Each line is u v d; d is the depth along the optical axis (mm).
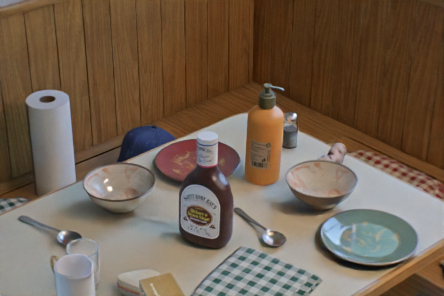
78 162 2851
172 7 2943
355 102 2991
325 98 3082
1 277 1900
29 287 1873
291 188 2069
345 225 2036
